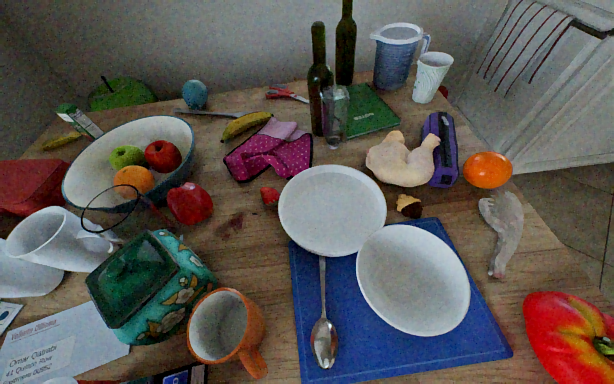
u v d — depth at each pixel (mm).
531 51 896
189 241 458
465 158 505
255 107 712
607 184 1230
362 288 308
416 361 306
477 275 365
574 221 1134
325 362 311
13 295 376
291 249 419
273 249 429
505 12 1065
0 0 963
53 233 392
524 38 912
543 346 274
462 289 301
